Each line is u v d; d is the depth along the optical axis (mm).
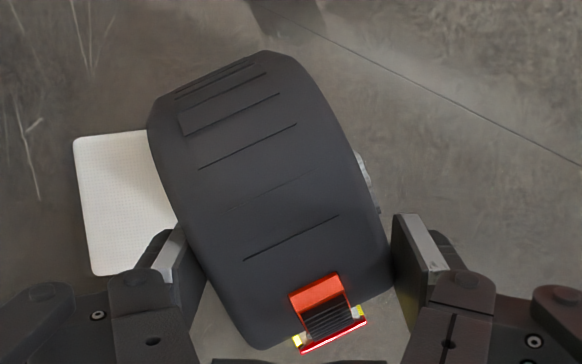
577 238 252
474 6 241
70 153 245
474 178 249
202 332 254
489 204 250
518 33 243
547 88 245
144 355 77
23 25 240
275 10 239
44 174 246
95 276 251
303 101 123
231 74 147
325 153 120
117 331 83
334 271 129
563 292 99
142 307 99
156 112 140
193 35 241
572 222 251
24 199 247
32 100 243
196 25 241
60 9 239
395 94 245
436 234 140
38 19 239
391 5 241
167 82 243
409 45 243
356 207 124
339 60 243
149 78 243
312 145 120
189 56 242
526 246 252
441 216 250
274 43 242
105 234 231
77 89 243
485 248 252
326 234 124
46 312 97
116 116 244
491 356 103
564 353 97
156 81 243
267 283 125
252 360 86
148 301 101
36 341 93
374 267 131
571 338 89
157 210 231
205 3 240
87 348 104
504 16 242
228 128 123
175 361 76
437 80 244
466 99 245
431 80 244
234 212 119
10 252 249
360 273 131
